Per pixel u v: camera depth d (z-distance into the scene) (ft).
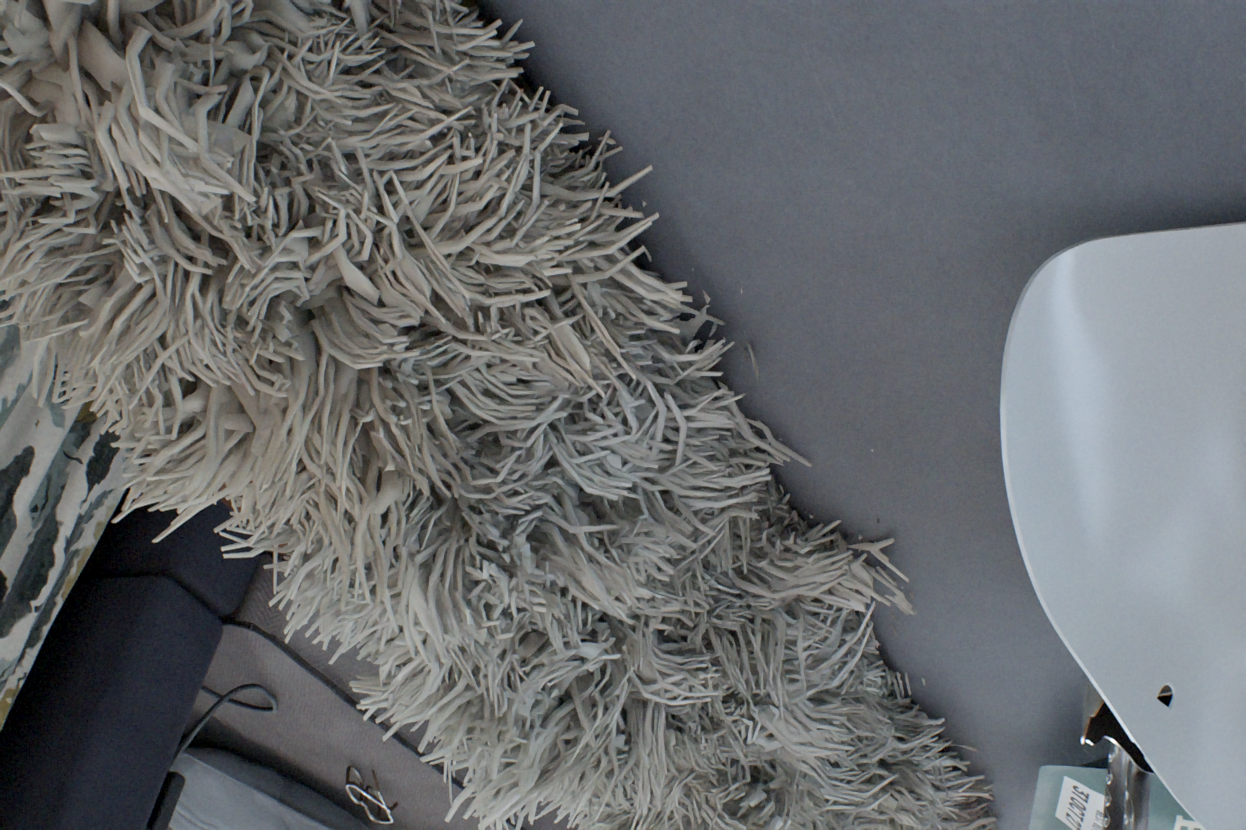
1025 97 0.694
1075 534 0.742
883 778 1.434
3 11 0.583
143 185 0.636
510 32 0.754
